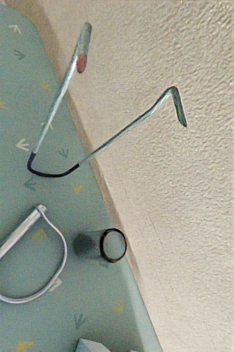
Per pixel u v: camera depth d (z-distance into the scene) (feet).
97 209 0.696
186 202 0.558
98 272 0.623
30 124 0.648
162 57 0.502
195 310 0.637
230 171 0.443
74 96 0.887
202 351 0.660
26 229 0.503
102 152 0.825
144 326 0.659
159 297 0.771
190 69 0.455
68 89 0.912
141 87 0.579
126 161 0.718
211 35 0.404
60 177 0.651
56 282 0.541
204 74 0.434
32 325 0.479
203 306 0.606
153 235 0.705
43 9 0.905
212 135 0.454
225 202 0.470
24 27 0.765
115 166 0.779
